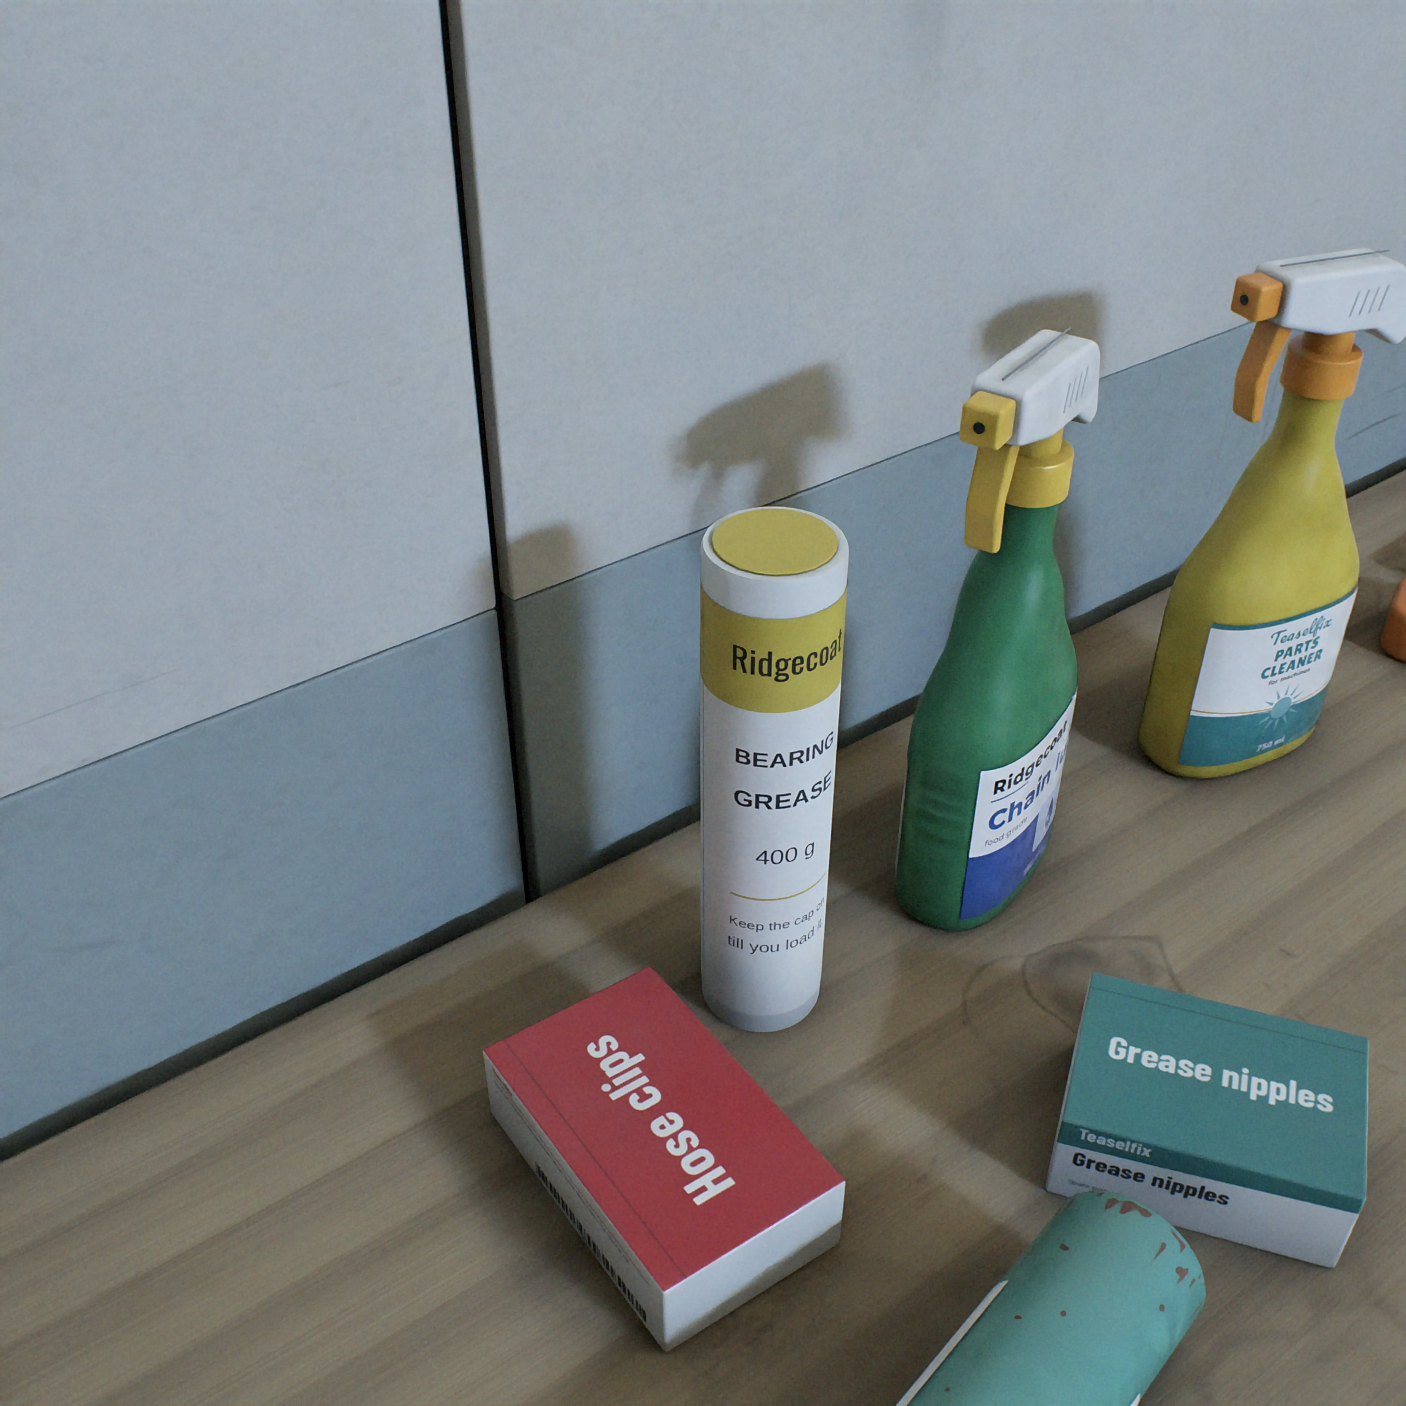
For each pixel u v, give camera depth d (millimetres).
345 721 629
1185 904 719
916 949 696
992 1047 650
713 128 594
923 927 707
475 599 639
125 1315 549
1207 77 759
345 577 593
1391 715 836
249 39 470
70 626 532
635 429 646
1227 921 710
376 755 648
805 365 688
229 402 527
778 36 590
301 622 591
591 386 620
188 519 540
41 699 539
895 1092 631
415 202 533
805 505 734
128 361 498
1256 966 687
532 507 633
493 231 557
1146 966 687
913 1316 550
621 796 758
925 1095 630
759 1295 557
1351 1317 548
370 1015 665
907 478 771
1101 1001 611
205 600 560
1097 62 705
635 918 712
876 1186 595
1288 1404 521
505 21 519
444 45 523
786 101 608
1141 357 842
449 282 557
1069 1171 579
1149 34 717
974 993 675
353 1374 532
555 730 706
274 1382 529
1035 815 691
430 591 622
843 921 711
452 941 701
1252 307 639
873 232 673
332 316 535
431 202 536
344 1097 629
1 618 515
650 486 667
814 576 521
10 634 520
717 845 602
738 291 643
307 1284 560
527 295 580
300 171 502
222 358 518
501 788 704
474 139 535
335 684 616
